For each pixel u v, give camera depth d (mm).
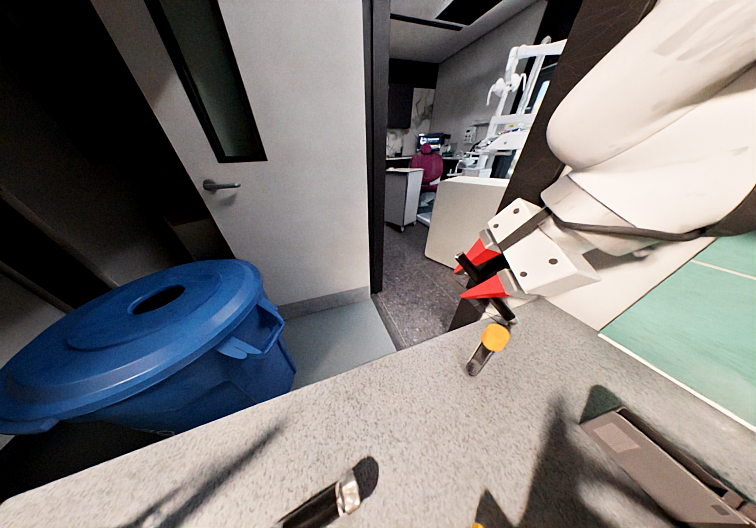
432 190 2567
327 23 627
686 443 142
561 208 133
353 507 113
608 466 133
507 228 189
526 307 265
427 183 3075
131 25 520
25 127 869
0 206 776
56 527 118
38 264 846
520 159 264
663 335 180
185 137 676
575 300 244
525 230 166
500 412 162
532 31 2359
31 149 872
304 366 1058
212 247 1265
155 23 528
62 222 921
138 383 376
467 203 1490
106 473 137
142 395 404
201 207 1365
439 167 2966
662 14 75
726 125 79
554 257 145
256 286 638
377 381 186
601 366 192
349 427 156
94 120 1189
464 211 1535
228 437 153
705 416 155
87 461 751
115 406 387
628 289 199
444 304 1442
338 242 1125
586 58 188
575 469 132
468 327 239
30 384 355
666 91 77
